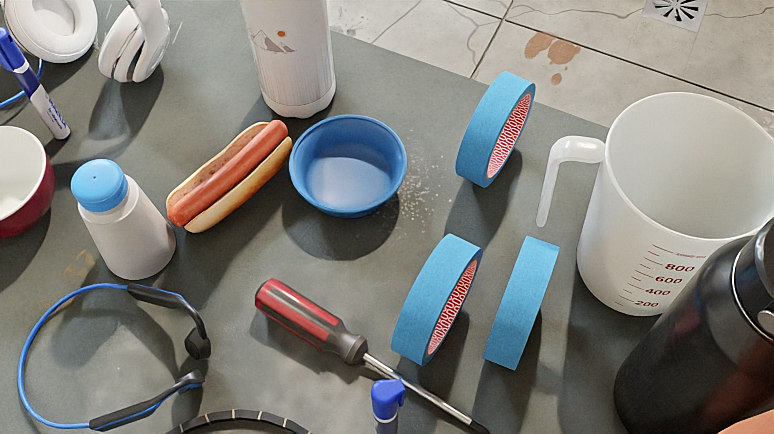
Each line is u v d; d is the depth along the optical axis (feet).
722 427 1.446
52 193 2.019
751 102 5.775
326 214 2.081
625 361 1.771
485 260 2.000
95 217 1.766
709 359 1.287
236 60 2.378
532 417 1.783
